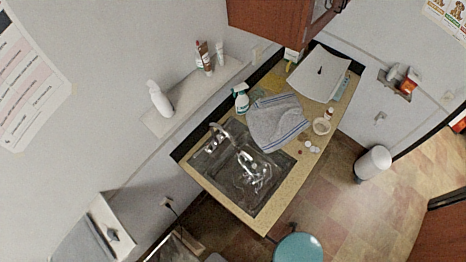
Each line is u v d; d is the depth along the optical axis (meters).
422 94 0.852
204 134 1.058
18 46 0.204
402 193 1.499
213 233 1.605
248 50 0.937
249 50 0.945
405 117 1.084
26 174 0.343
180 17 0.515
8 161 0.279
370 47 0.973
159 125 0.605
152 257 0.821
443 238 0.820
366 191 1.597
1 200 0.274
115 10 0.350
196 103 0.631
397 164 1.662
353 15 0.899
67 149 0.445
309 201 1.647
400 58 0.844
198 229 1.633
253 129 1.046
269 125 1.049
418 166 1.592
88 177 0.566
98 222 0.585
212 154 1.003
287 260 1.014
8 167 0.283
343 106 1.067
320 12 0.699
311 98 1.042
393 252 1.231
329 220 1.532
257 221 0.820
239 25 0.665
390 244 1.282
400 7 0.620
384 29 0.804
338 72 1.108
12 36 0.180
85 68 0.378
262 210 0.842
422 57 0.705
